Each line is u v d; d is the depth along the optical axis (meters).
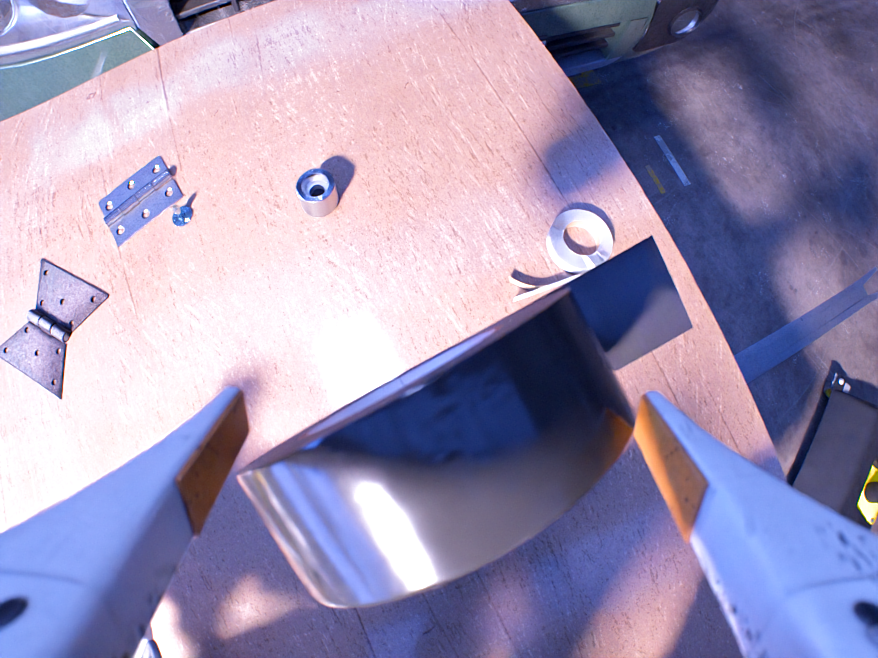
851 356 1.239
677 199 1.333
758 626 0.062
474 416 0.098
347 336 0.408
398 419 0.096
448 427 0.097
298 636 0.340
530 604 0.358
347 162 0.452
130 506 0.074
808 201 1.378
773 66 1.547
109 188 0.435
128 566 0.064
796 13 1.670
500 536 0.097
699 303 0.434
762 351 1.224
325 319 0.411
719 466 0.089
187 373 0.391
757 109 1.468
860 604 0.053
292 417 0.388
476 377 0.100
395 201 0.443
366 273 0.424
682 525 0.092
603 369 0.123
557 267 0.435
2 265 0.406
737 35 1.577
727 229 1.319
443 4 0.519
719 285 1.269
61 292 0.400
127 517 0.071
